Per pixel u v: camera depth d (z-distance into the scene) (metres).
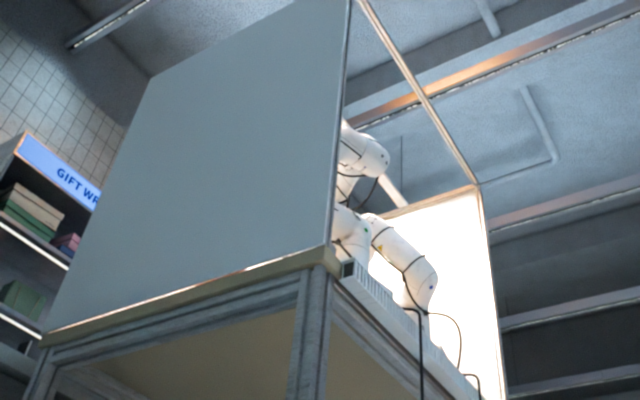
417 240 2.289
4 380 1.407
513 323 4.389
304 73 1.484
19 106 2.565
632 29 3.545
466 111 4.444
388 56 4.146
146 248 1.379
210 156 1.482
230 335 1.277
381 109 3.073
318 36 1.564
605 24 2.603
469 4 3.821
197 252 1.261
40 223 2.234
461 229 2.208
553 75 4.161
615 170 4.764
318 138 1.279
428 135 4.640
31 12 2.782
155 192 1.520
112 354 1.285
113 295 1.332
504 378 1.772
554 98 4.302
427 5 3.847
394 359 1.211
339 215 1.370
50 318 1.417
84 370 1.414
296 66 1.528
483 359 1.852
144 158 1.675
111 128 2.986
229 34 3.114
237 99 1.592
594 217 5.157
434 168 4.892
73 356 1.305
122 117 3.077
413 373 1.255
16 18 2.697
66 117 2.765
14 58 2.620
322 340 0.993
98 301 1.350
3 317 2.011
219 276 1.175
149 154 1.674
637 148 4.583
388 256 1.552
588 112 4.370
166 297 1.233
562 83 4.204
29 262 2.267
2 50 2.580
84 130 2.833
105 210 1.608
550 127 4.496
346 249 1.346
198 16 3.050
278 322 1.224
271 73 1.578
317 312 1.001
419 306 1.523
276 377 1.405
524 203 5.115
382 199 5.208
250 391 1.471
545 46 2.700
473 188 2.276
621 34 3.574
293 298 1.089
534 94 4.289
